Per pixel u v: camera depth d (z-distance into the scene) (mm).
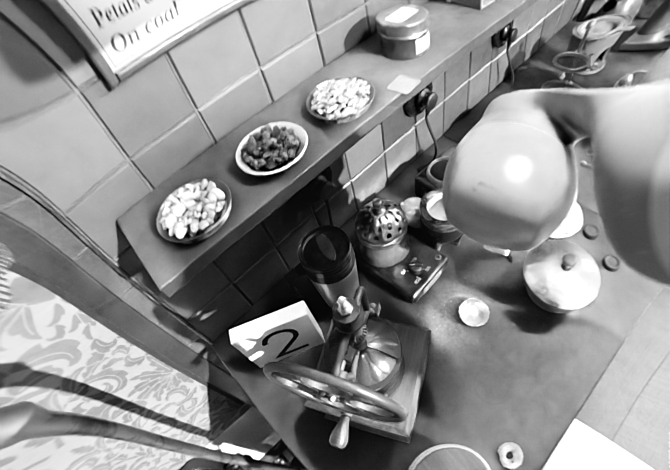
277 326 566
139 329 578
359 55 544
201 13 376
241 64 455
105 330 542
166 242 402
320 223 750
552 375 555
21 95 317
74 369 532
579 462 1157
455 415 556
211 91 447
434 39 533
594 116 259
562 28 1100
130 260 491
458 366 598
